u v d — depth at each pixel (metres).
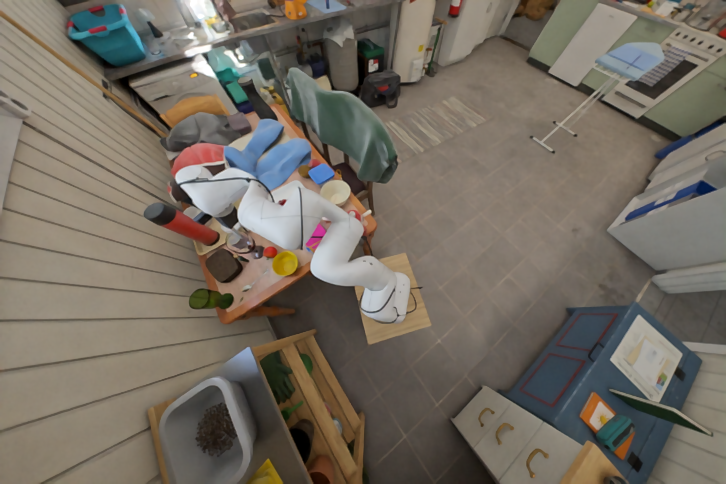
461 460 1.084
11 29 0.699
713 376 0.847
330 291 1.497
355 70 2.244
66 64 0.815
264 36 1.527
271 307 1.097
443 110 2.496
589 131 2.408
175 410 0.450
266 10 1.650
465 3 2.304
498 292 1.511
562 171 2.085
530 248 1.677
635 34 2.366
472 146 2.218
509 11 3.284
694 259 1.371
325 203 0.385
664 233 1.441
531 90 2.788
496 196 1.914
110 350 0.469
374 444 1.113
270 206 0.375
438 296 1.493
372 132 0.955
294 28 1.954
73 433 0.340
